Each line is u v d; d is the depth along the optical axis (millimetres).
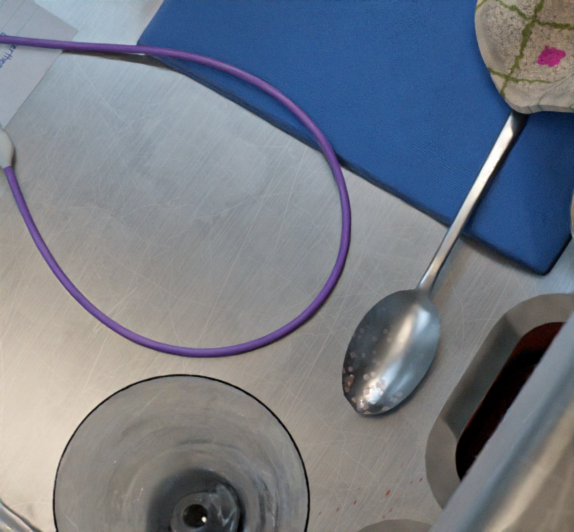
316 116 741
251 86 744
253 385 718
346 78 743
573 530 92
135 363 720
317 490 708
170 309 725
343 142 738
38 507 705
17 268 729
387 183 736
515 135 733
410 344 719
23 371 718
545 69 736
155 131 744
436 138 738
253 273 730
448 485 609
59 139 743
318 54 746
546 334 643
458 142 738
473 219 728
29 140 743
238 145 743
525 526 92
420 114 740
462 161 736
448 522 103
